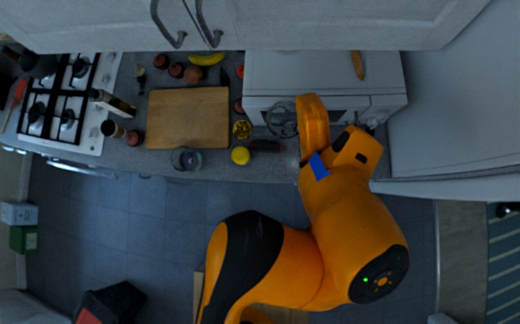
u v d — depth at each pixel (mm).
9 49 905
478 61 429
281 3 411
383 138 891
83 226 1439
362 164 319
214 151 874
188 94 940
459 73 493
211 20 450
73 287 1203
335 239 212
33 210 1389
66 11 397
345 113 744
